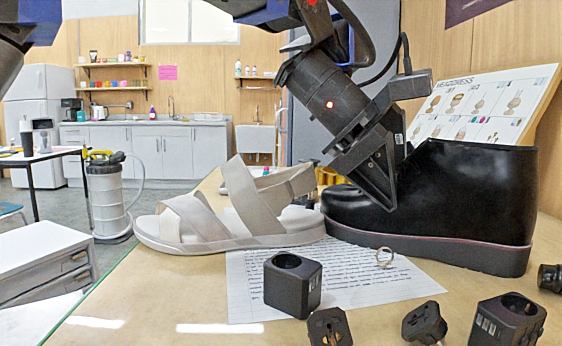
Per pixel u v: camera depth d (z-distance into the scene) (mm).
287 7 276
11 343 275
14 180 3540
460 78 730
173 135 3706
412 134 825
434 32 892
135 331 208
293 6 283
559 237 385
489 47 646
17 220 2540
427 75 275
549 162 490
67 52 3955
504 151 274
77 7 3842
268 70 4175
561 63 428
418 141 773
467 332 212
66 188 3765
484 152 283
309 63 325
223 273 298
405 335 198
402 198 334
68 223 2565
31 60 3935
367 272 305
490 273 294
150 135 3691
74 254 1033
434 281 287
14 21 130
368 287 278
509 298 195
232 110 4264
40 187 3581
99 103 4138
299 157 1225
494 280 284
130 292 257
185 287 271
